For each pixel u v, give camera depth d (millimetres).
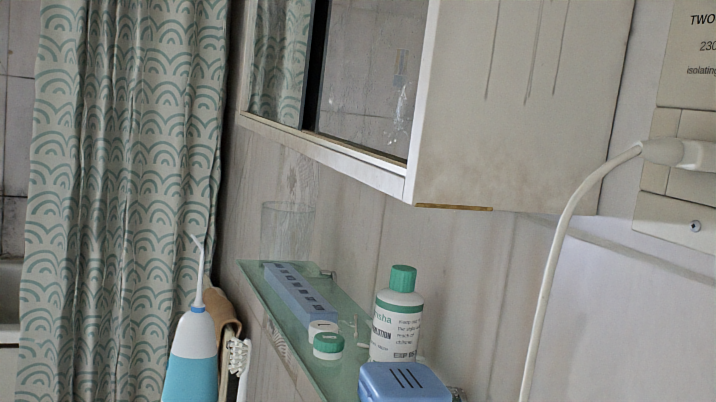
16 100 2272
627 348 428
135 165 1731
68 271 1719
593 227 464
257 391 1375
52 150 1710
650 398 408
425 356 688
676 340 392
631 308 427
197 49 1730
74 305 1734
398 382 550
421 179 406
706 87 328
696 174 331
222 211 1901
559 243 300
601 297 453
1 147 2283
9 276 2302
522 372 531
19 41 2241
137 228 1738
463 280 625
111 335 1825
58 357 1743
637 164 429
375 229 832
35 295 1760
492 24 402
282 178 1319
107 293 1782
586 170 448
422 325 698
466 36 398
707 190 324
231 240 1744
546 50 419
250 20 941
